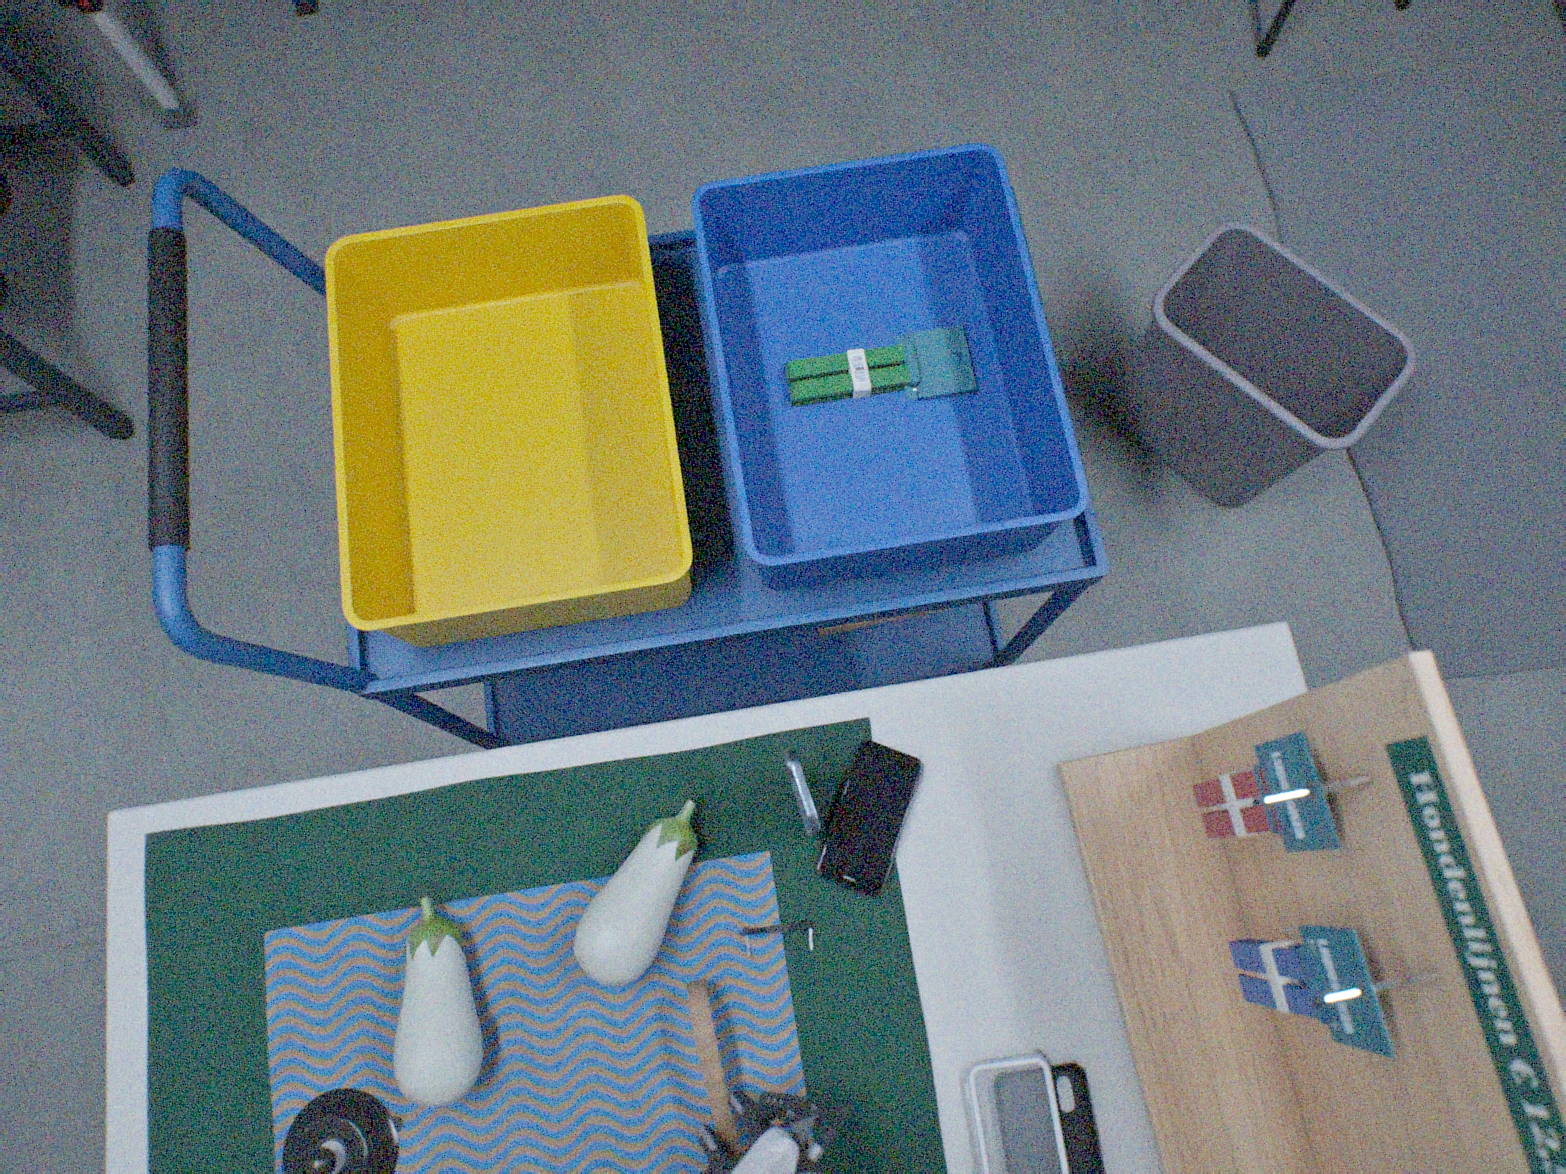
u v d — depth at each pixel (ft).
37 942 5.665
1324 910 2.742
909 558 3.557
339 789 3.447
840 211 3.860
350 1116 3.133
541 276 3.939
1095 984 3.265
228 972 3.301
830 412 3.895
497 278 3.907
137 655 6.066
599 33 7.138
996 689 3.505
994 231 3.774
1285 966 2.581
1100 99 6.952
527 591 3.734
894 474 3.829
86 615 6.131
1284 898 2.953
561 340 3.985
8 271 6.726
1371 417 5.003
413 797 3.432
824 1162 3.143
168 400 2.970
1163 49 7.049
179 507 2.905
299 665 3.270
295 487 6.319
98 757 5.917
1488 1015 2.150
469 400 3.926
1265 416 5.169
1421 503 6.185
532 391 3.932
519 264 3.852
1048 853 3.368
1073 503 3.380
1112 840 3.318
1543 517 6.153
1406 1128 2.545
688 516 3.808
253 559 6.206
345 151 6.923
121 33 6.313
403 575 3.742
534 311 4.018
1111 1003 3.250
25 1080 5.488
